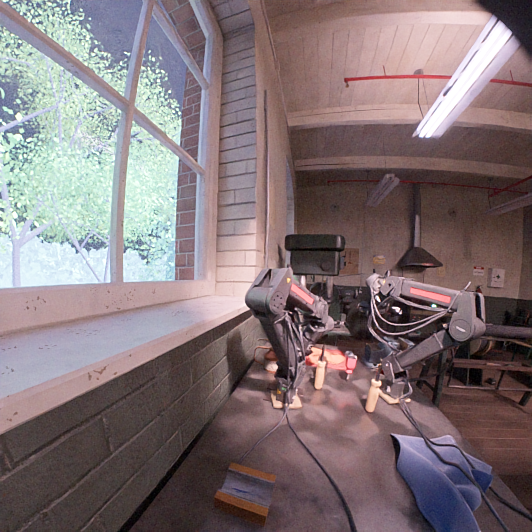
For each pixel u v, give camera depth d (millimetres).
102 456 207
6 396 106
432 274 3443
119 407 239
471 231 2958
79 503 167
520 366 1034
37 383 130
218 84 779
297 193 4200
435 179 2857
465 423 1225
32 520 116
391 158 2581
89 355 199
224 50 761
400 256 3684
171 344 301
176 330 321
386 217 3689
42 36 180
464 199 2919
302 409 541
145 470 282
